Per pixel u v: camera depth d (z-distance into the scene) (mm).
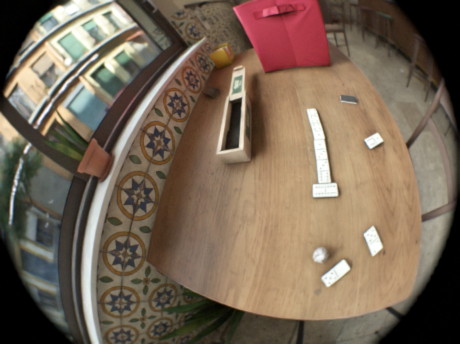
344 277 133
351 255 147
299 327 312
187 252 300
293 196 254
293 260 198
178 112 579
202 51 742
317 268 169
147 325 264
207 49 792
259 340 459
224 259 256
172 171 462
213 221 310
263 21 295
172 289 436
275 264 209
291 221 235
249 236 258
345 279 130
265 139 346
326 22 1871
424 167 334
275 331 471
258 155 335
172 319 373
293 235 221
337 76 317
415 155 428
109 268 257
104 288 213
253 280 210
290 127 326
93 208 299
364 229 154
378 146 190
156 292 368
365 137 215
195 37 730
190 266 278
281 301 165
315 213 219
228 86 555
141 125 392
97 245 230
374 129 206
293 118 334
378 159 183
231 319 309
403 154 143
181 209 370
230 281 226
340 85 300
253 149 350
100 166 300
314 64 373
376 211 152
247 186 312
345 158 228
